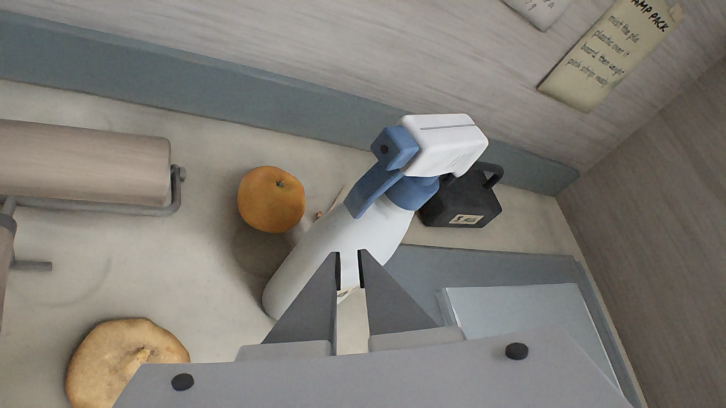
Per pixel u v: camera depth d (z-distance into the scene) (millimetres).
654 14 491
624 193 740
